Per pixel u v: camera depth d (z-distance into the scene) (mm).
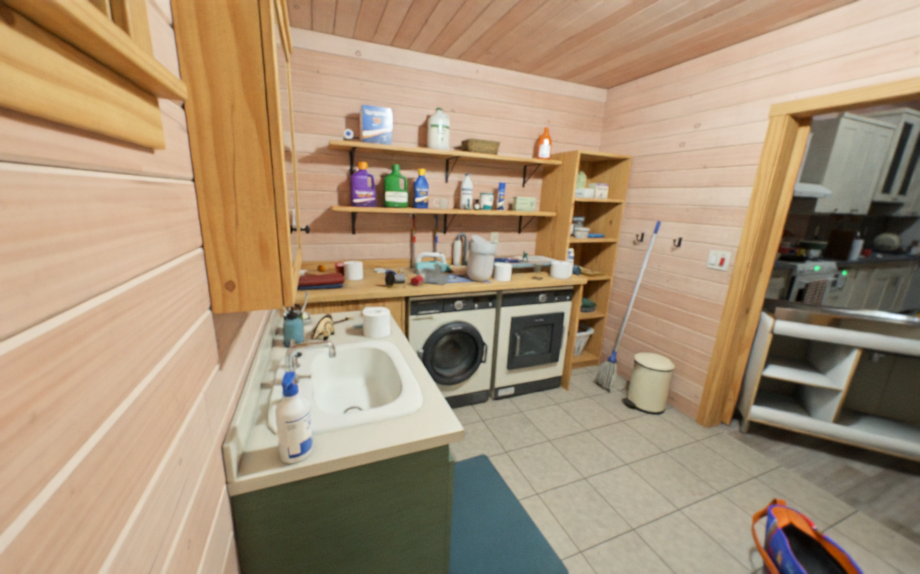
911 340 1765
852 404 2270
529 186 2840
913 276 4684
